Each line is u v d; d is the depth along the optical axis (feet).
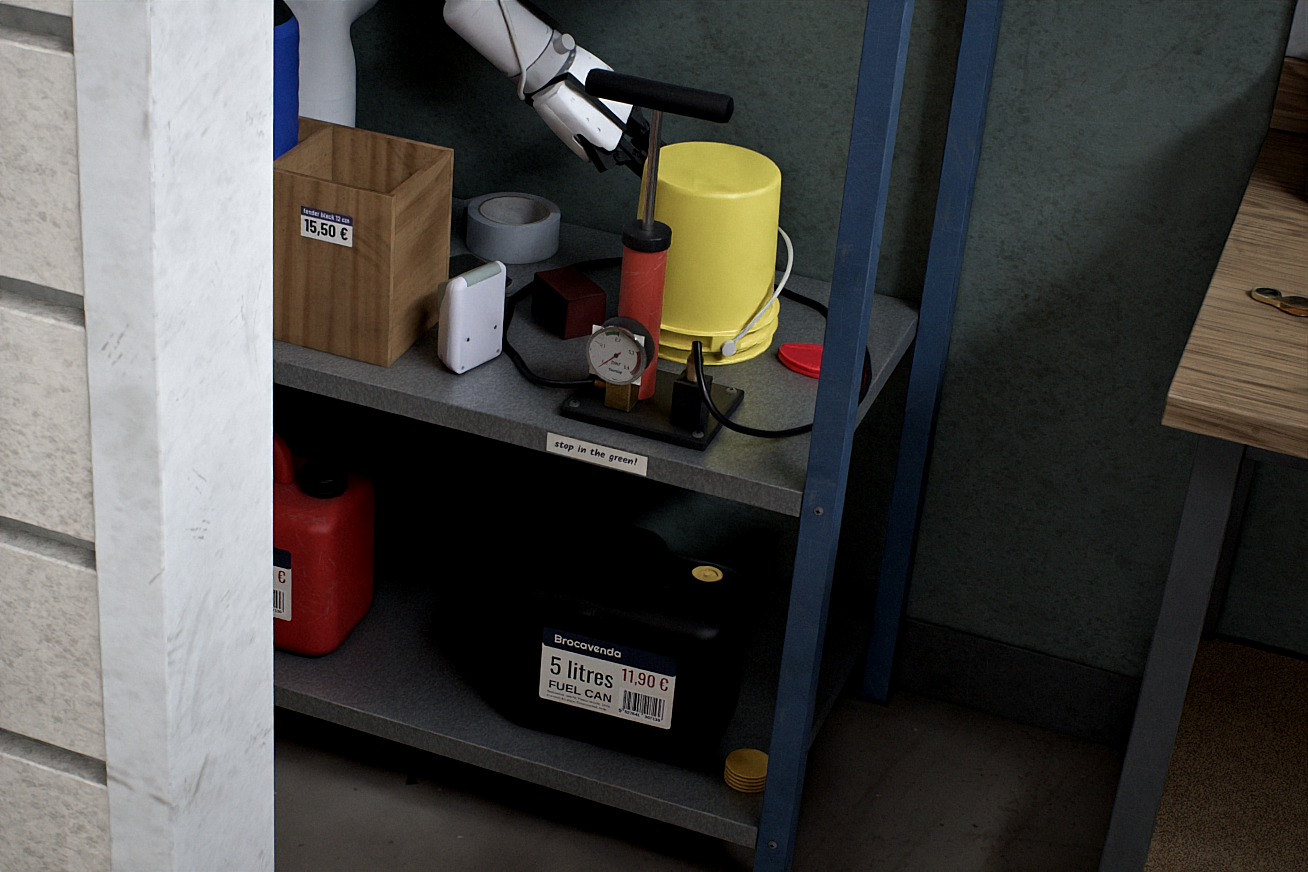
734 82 8.765
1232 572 8.935
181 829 2.907
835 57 8.573
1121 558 9.082
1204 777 8.140
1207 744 8.316
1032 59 8.305
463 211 9.013
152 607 2.728
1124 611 9.183
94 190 2.483
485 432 7.874
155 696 2.793
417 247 8.046
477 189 9.381
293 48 7.910
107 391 2.603
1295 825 7.936
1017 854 8.822
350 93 8.823
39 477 2.709
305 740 9.104
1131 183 8.380
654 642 8.252
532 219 9.098
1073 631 9.309
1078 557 9.149
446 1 8.253
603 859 8.614
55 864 3.008
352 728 9.196
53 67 2.438
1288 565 8.836
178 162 2.487
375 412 10.071
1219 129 8.173
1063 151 8.419
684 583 8.417
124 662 2.786
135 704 2.811
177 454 2.652
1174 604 6.659
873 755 9.306
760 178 8.121
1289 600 8.900
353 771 8.957
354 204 7.805
